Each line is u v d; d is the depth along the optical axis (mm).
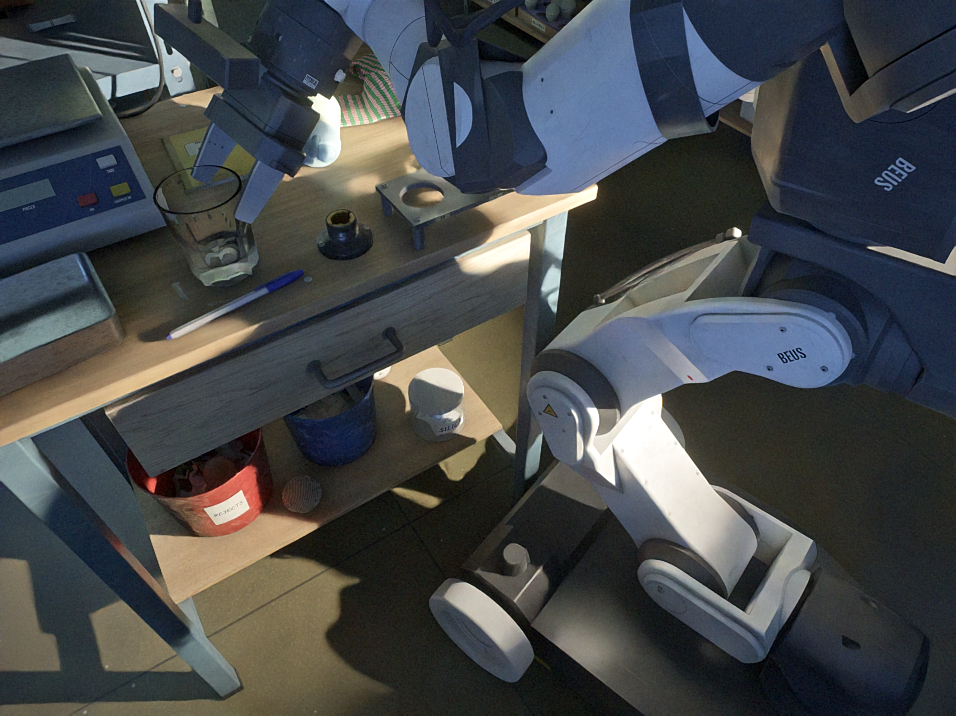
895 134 423
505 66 453
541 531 1164
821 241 548
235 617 1261
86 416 1263
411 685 1177
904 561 1320
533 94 399
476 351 1713
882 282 535
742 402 1592
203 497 1055
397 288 754
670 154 2329
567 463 948
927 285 514
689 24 312
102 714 1150
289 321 673
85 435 1548
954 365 537
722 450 1502
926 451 1493
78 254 668
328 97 629
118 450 1262
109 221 705
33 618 1263
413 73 503
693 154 2328
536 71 396
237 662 1206
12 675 1194
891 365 580
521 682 1179
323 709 1153
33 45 1002
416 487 1446
